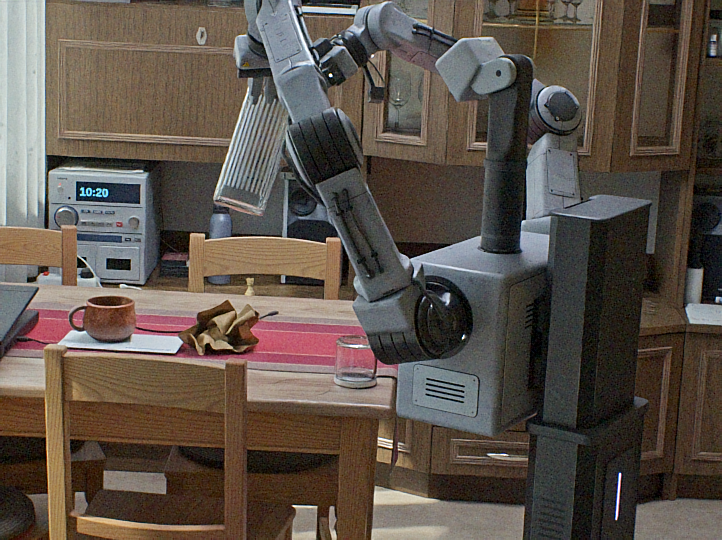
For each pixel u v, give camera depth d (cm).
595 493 242.1
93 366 265.6
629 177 485.4
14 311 304.9
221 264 360.3
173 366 263.5
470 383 240.5
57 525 276.2
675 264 456.7
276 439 283.8
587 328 237.6
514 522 434.1
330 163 222.1
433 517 435.0
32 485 332.3
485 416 240.3
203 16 443.4
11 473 330.7
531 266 243.3
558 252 237.4
